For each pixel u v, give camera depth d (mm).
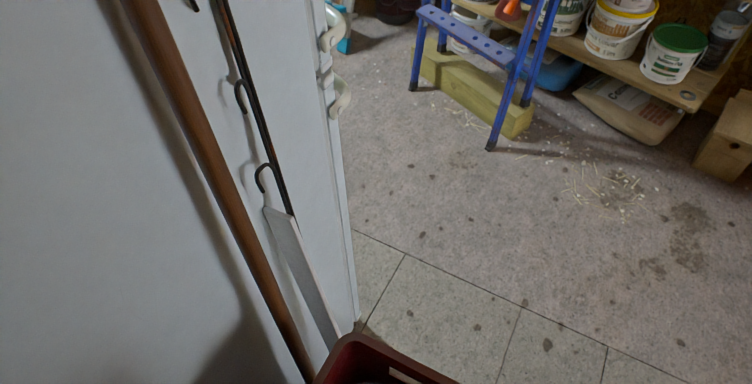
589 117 1954
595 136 1877
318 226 839
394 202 1679
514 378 1264
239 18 470
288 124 626
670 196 1664
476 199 1678
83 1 324
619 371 1267
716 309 1376
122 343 482
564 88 2046
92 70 348
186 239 518
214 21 441
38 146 331
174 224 491
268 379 882
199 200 514
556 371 1273
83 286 411
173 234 495
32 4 295
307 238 814
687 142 1842
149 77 396
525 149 1838
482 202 1668
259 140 578
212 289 600
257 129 566
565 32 1821
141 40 343
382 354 624
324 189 806
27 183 333
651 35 1601
